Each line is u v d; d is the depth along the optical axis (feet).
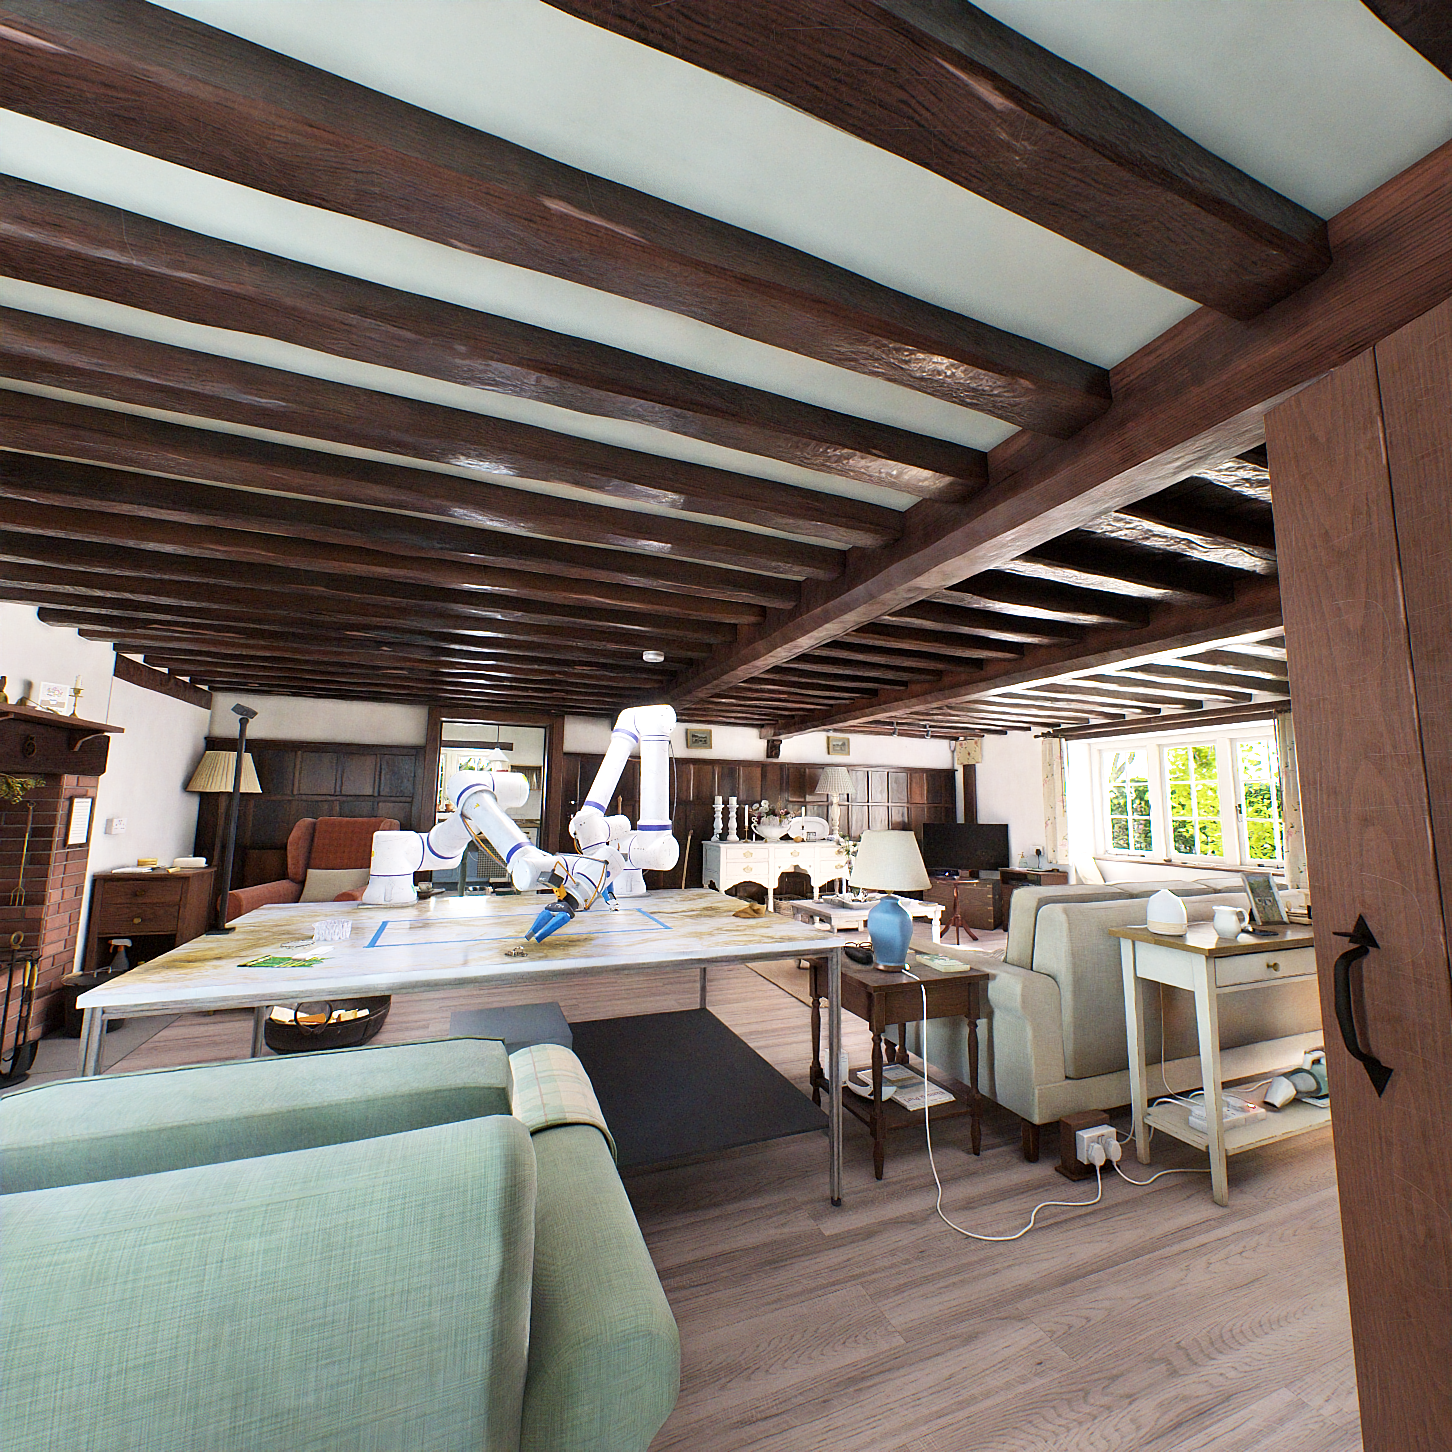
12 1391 1.698
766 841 19.945
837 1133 6.452
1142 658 9.614
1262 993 8.797
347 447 5.379
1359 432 3.074
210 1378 1.853
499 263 3.529
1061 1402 4.277
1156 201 2.827
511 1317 2.178
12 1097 2.336
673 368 4.316
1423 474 2.814
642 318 3.921
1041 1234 5.969
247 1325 1.893
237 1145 2.293
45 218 3.108
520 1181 2.254
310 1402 1.937
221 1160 2.275
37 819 10.468
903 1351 4.661
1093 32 2.449
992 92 2.397
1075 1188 6.703
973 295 3.685
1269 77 2.579
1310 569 3.283
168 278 3.327
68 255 3.184
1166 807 18.490
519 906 8.417
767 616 9.383
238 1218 1.956
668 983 14.195
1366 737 3.005
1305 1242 5.909
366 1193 2.085
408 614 9.680
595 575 7.550
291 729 16.834
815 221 3.246
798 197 3.121
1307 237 3.117
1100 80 2.603
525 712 19.134
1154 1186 6.759
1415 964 2.789
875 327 3.601
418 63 2.573
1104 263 3.468
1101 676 13.700
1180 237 3.003
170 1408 1.815
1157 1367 4.557
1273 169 2.951
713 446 5.278
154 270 3.274
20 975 10.069
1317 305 3.224
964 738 24.637
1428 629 2.779
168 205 3.202
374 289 3.652
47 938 10.444
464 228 2.990
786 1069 9.637
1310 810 3.246
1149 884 9.089
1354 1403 4.300
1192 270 3.185
